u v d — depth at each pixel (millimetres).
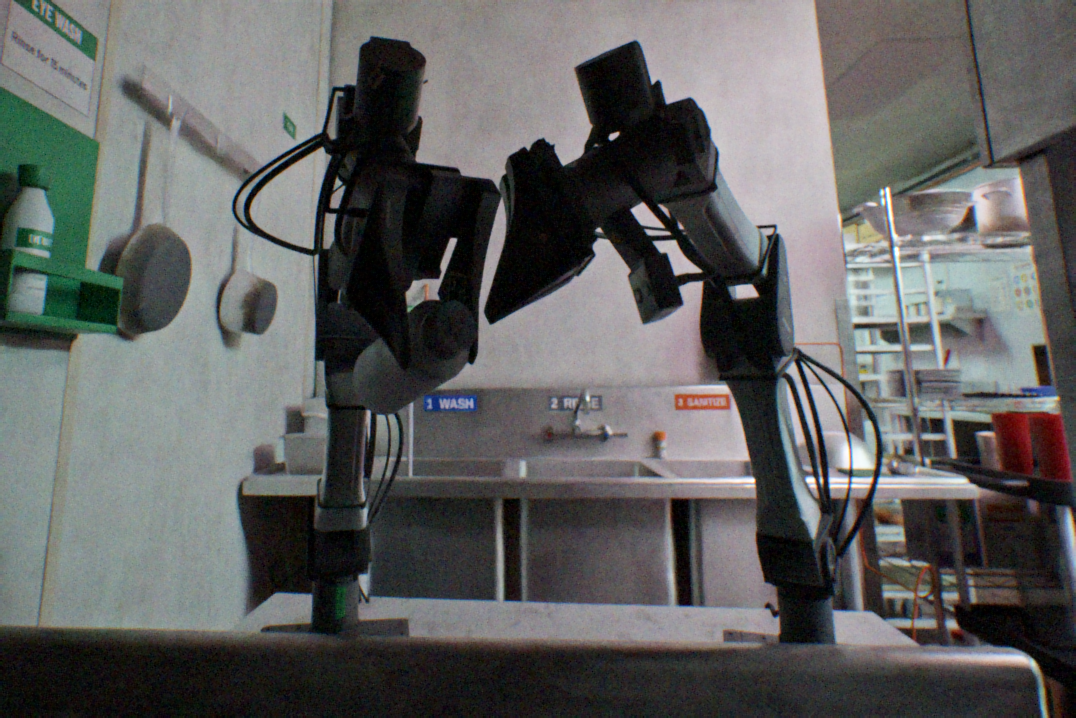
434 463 2192
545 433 2185
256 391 1842
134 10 1268
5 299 833
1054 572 1770
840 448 1920
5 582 927
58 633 600
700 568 1628
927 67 4028
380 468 2041
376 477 1678
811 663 547
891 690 537
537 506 1680
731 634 808
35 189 924
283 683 569
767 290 714
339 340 728
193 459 1474
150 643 587
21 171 918
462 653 568
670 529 1653
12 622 939
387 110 514
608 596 1627
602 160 528
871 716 535
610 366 2319
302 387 2240
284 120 2093
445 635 834
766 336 685
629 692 550
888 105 4582
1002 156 582
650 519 1655
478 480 1656
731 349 716
